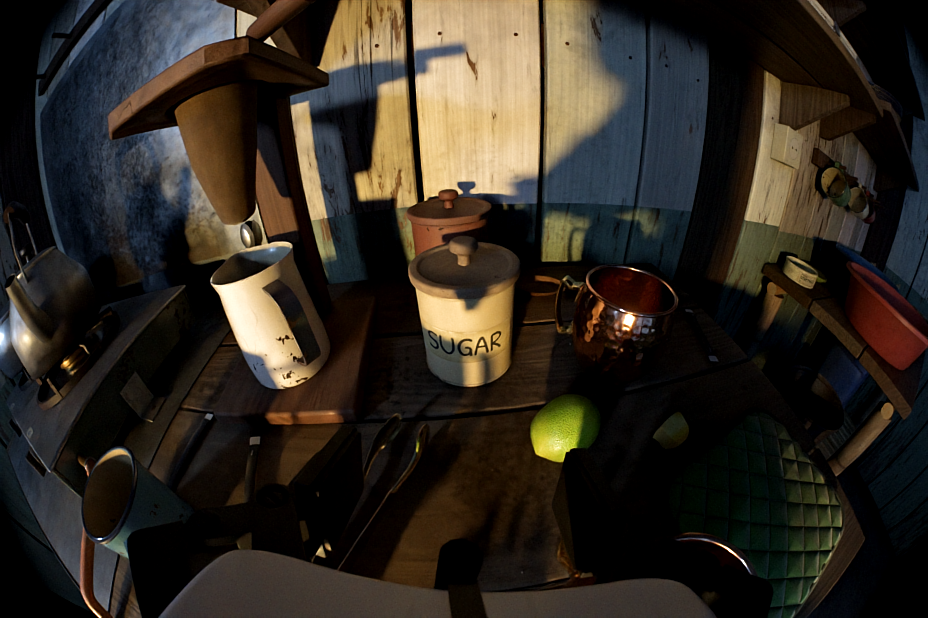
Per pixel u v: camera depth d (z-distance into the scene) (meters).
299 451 0.213
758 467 0.155
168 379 0.261
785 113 0.293
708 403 0.235
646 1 0.219
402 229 0.430
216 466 0.184
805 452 0.147
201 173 0.144
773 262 0.532
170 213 0.331
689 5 0.184
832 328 0.324
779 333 0.717
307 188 0.373
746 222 0.462
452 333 0.241
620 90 0.328
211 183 0.152
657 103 0.336
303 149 0.339
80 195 0.216
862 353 0.237
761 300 0.604
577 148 0.380
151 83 0.063
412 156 0.372
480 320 0.234
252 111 0.152
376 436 0.211
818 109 0.206
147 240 0.343
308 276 0.313
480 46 0.289
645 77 0.312
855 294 0.277
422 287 0.223
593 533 0.067
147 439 0.180
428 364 0.298
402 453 0.219
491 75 0.315
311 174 0.362
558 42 0.288
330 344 0.297
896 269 0.340
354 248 0.437
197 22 0.160
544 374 0.288
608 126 0.361
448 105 0.335
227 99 0.125
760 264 0.531
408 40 0.288
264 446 0.212
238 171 0.163
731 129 0.350
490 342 0.251
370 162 0.367
